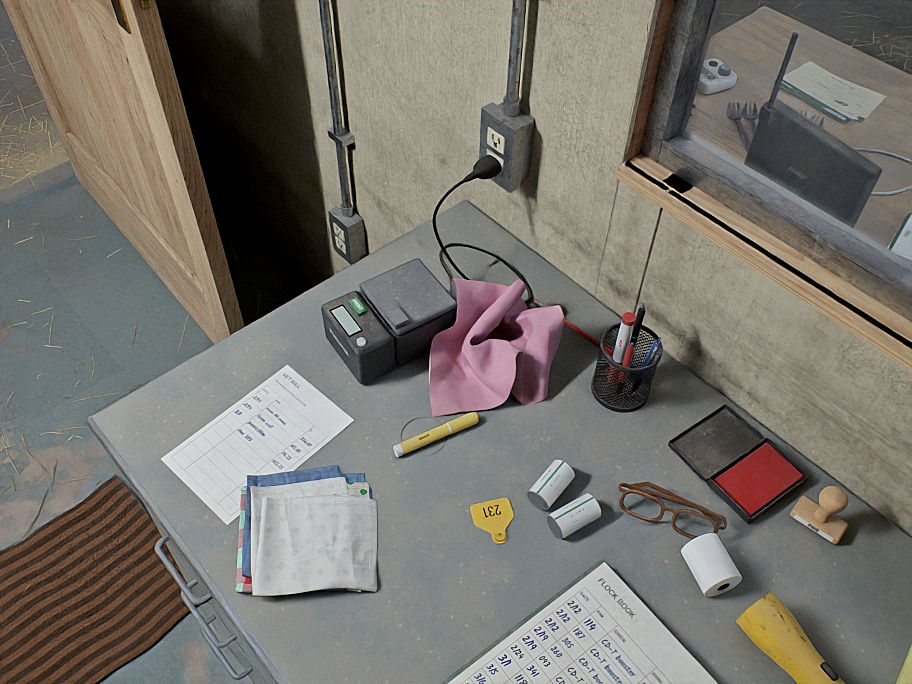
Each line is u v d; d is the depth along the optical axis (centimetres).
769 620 95.2
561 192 127.0
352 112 163.8
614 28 103.1
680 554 105.6
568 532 105.0
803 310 103.0
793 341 106.8
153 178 190.2
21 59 302.9
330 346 125.9
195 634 174.4
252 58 185.8
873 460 106.9
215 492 110.3
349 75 157.5
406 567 104.1
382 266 136.3
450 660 97.1
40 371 216.3
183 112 155.9
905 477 104.3
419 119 146.8
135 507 191.2
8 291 233.4
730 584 100.7
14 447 202.1
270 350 125.3
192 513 108.5
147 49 144.0
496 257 137.4
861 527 108.2
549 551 105.6
